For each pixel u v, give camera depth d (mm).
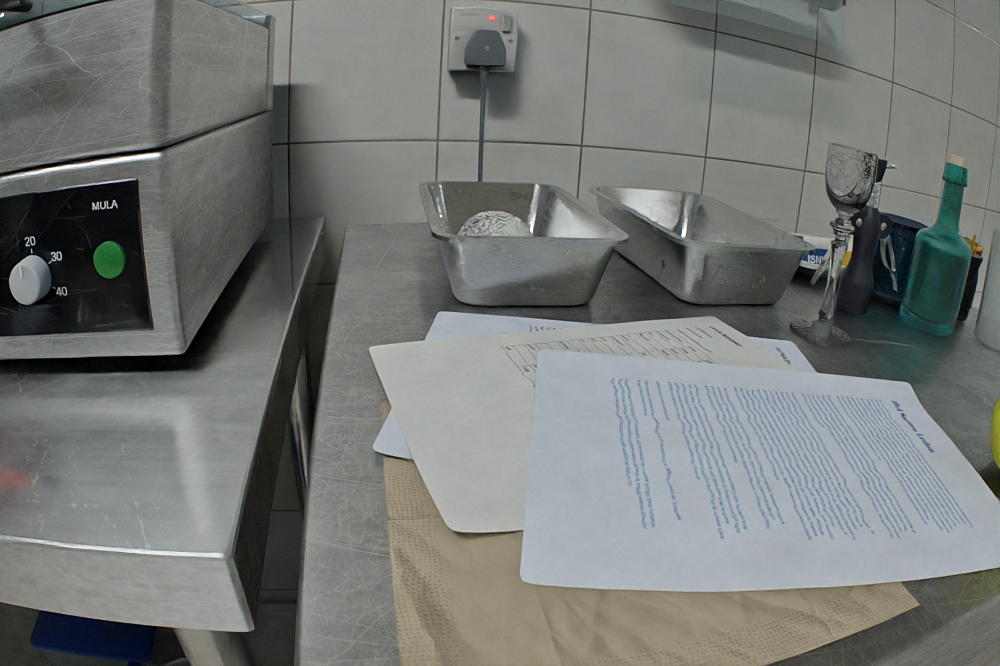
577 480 301
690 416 363
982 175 994
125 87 294
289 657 926
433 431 338
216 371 389
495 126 811
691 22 789
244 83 512
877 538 257
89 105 292
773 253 530
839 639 202
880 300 623
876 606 215
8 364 368
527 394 382
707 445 333
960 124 934
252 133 571
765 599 227
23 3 225
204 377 380
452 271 502
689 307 550
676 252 537
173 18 293
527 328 482
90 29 272
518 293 512
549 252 493
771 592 230
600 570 245
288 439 946
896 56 855
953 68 880
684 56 810
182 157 350
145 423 322
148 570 232
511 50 740
